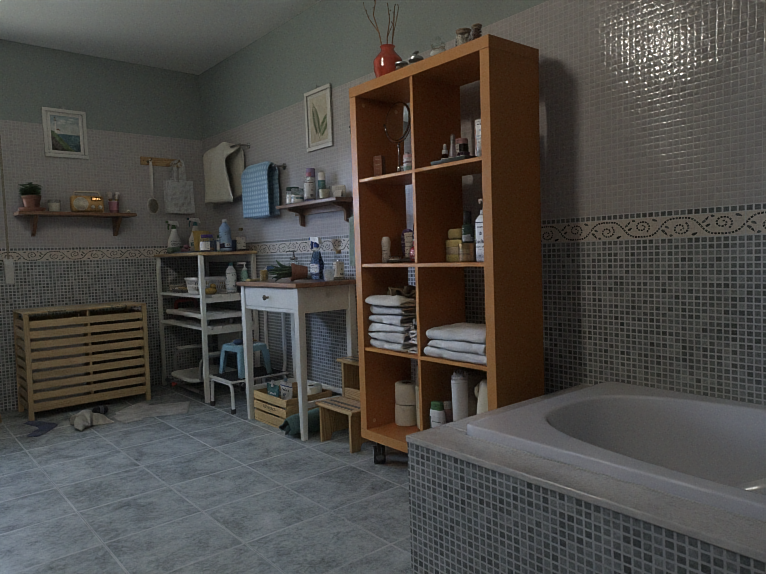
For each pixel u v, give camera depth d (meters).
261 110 3.980
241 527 2.104
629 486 1.291
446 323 2.492
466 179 2.623
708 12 1.846
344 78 3.267
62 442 3.186
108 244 4.283
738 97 1.795
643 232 2.033
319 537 2.008
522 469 1.404
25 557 1.966
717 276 1.864
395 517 2.137
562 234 2.271
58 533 2.124
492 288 2.089
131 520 2.200
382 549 1.913
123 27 3.714
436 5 2.713
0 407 3.895
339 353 3.443
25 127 3.955
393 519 2.122
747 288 1.804
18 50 3.934
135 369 4.003
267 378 4.119
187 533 2.077
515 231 2.155
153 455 2.912
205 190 4.464
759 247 1.774
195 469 2.696
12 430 3.458
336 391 3.370
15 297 3.933
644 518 1.164
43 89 4.024
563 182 2.255
